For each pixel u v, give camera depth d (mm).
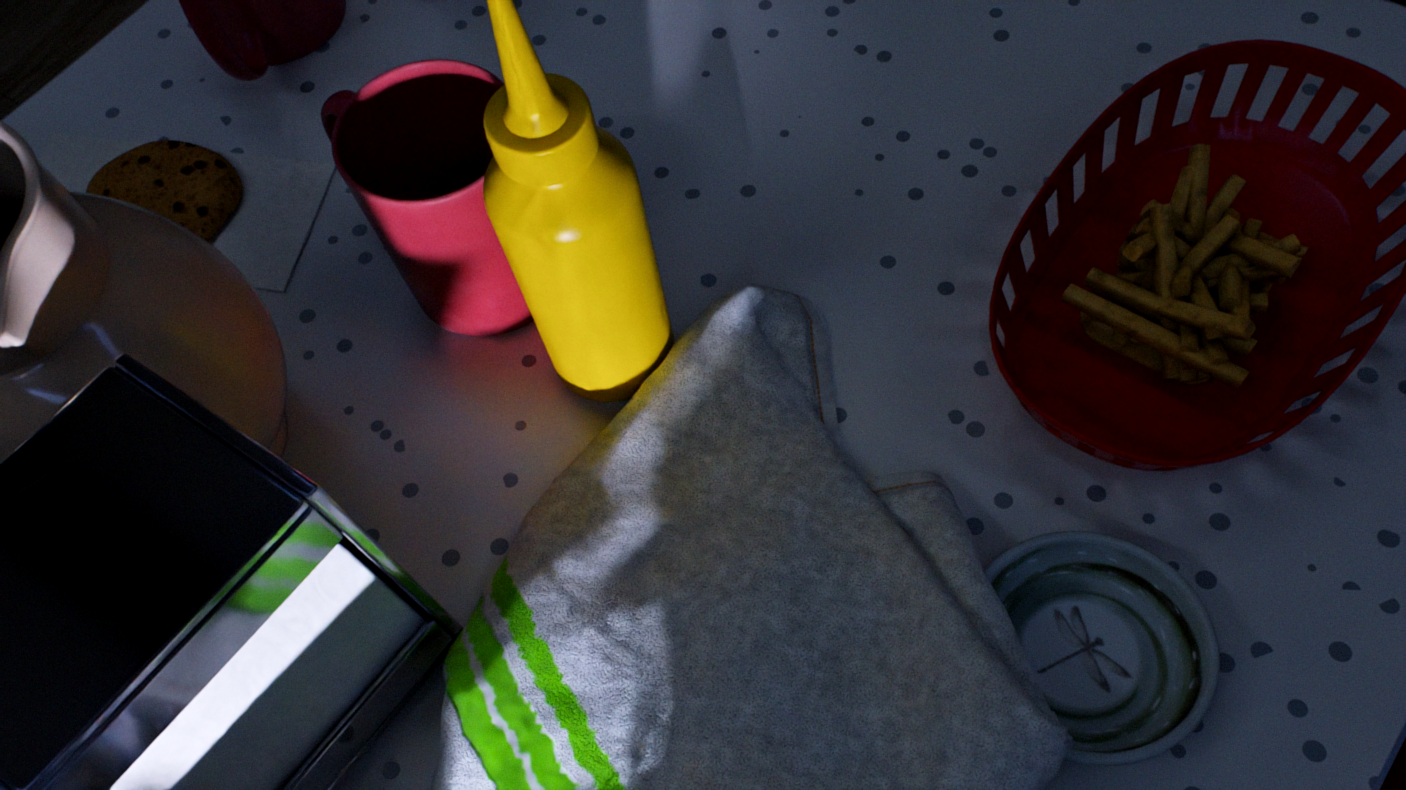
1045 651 427
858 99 566
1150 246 463
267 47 592
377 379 519
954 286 513
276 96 602
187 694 326
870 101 565
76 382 384
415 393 513
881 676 413
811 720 405
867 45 581
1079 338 493
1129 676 420
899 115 559
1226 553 446
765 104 570
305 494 323
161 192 560
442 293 492
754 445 467
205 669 327
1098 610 432
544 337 466
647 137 568
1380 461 457
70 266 373
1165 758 415
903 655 411
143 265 402
